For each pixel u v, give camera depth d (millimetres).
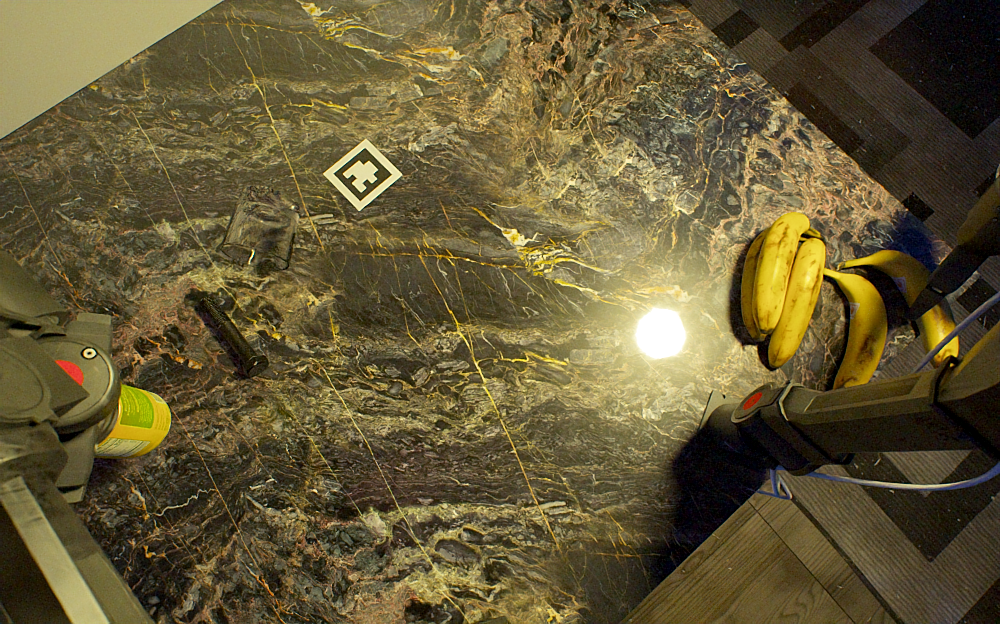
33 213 701
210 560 596
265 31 769
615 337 655
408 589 587
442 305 667
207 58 758
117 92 745
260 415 635
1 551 194
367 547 598
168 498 612
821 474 499
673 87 742
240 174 713
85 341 292
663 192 703
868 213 694
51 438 224
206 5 771
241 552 598
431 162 716
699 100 736
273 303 669
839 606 1258
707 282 672
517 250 684
